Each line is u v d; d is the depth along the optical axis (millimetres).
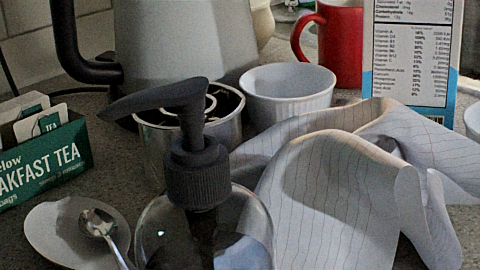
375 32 525
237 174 437
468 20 1185
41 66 788
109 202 528
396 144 474
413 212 386
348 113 501
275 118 561
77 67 610
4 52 748
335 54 690
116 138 633
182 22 591
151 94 263
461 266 427
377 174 363
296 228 386
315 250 387
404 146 487
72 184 557
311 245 387
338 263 396
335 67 698
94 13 817
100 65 627
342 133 391
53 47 791
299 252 383
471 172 458
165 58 604
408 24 514
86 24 814
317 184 403
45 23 773
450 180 438
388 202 373
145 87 622
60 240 470
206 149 279
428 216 470
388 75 539
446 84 529
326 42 692
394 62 532
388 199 370
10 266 455
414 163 488
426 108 544
